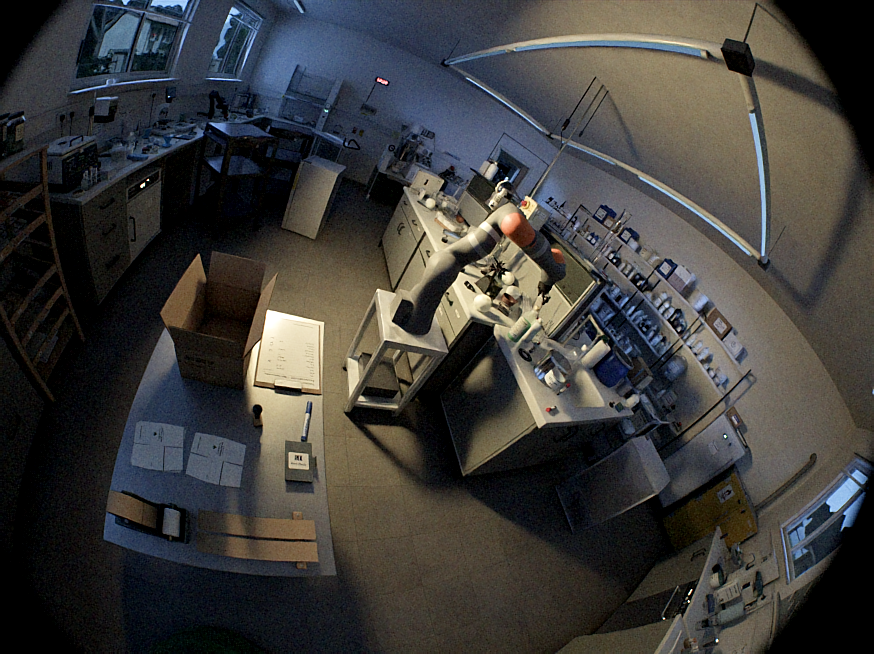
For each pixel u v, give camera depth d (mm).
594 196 4913
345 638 784
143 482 409
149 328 1426
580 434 1770
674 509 2169
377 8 2176
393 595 1064
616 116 2091
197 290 714
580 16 941
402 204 3314
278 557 464
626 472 1578
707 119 935
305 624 772
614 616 1040
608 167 4192
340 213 4113
